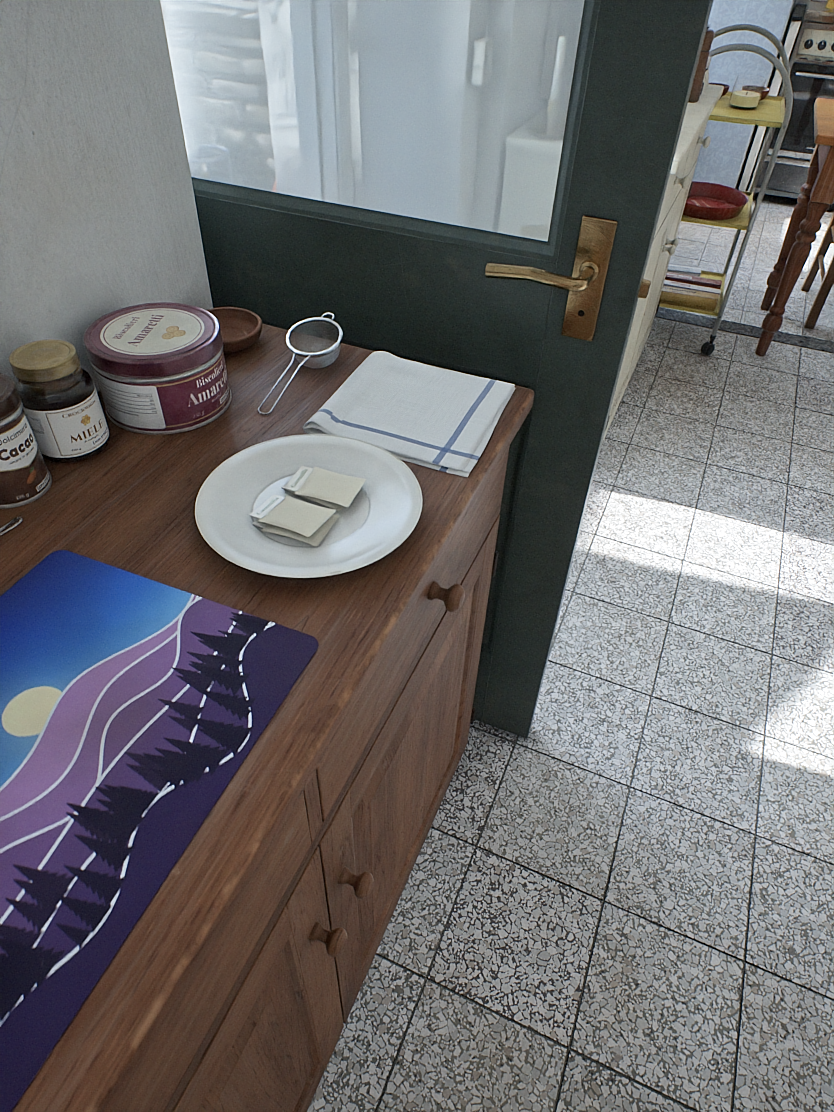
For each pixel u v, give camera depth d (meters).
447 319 1.007
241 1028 0.648
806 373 2.803
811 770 1.551
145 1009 0.409
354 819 0.810
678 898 1.347
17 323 0.750
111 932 0.435
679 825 1.450
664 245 2.173
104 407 0.847
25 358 0.710
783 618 1.868
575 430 1.041
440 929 1.293
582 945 1.282
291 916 0.667
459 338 1.019
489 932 1.292
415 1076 1.136
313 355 0.897
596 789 1.501
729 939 1.298
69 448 0.751
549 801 1.478
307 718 0.550
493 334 0.995
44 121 0.713
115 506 0.720
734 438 2.462
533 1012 1.205
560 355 0.977
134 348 0.771
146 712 0.547
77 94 0.738
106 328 0.801
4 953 0.426
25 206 0.720
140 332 0.797
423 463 0.788
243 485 0.734
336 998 0.983
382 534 0.683
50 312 0.784
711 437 2.461
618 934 1.297
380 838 0.944
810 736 1.612
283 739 0.536
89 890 0.453
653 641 1.796
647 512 2.159
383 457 0.764
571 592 1.909
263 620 0.617
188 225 0.944
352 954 0.996
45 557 0.665
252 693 0.563
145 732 0.535
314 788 0.620
